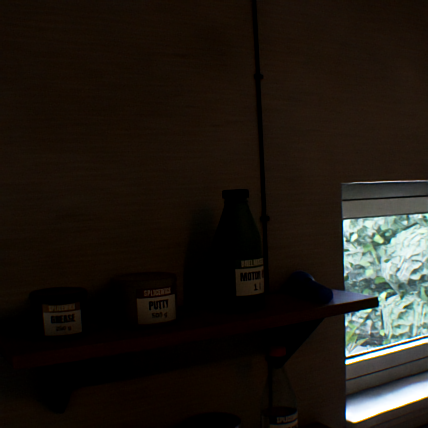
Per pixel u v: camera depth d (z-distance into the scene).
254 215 1.259
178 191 1.170
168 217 1.159
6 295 1.005
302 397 1.329
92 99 1.080
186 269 1.180
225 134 1.222
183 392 1.178
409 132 1.496
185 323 1.004
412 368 1.703
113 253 1.104
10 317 1.008
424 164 1.525
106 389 1.097
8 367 1.005
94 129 1.083
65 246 1.058
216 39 1.210
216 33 1.209
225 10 1.220
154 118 1.143
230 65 1.227
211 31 1.203
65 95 1.054
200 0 1.190
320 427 1.310
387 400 1.507
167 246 1.159
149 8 1.134
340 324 1.382
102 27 1.087
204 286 1.200
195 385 1.191
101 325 1.009
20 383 1.015
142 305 0.971
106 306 1.097
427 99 1.532
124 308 0.980
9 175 1.006
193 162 1.186
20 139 1.015
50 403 1.042
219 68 1.214
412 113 1.502
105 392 1.096
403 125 1.485
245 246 1.077
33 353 0.831
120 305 0.986
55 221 1.048
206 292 1.203
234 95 1.232
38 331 0.916
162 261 1.154
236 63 1.234
